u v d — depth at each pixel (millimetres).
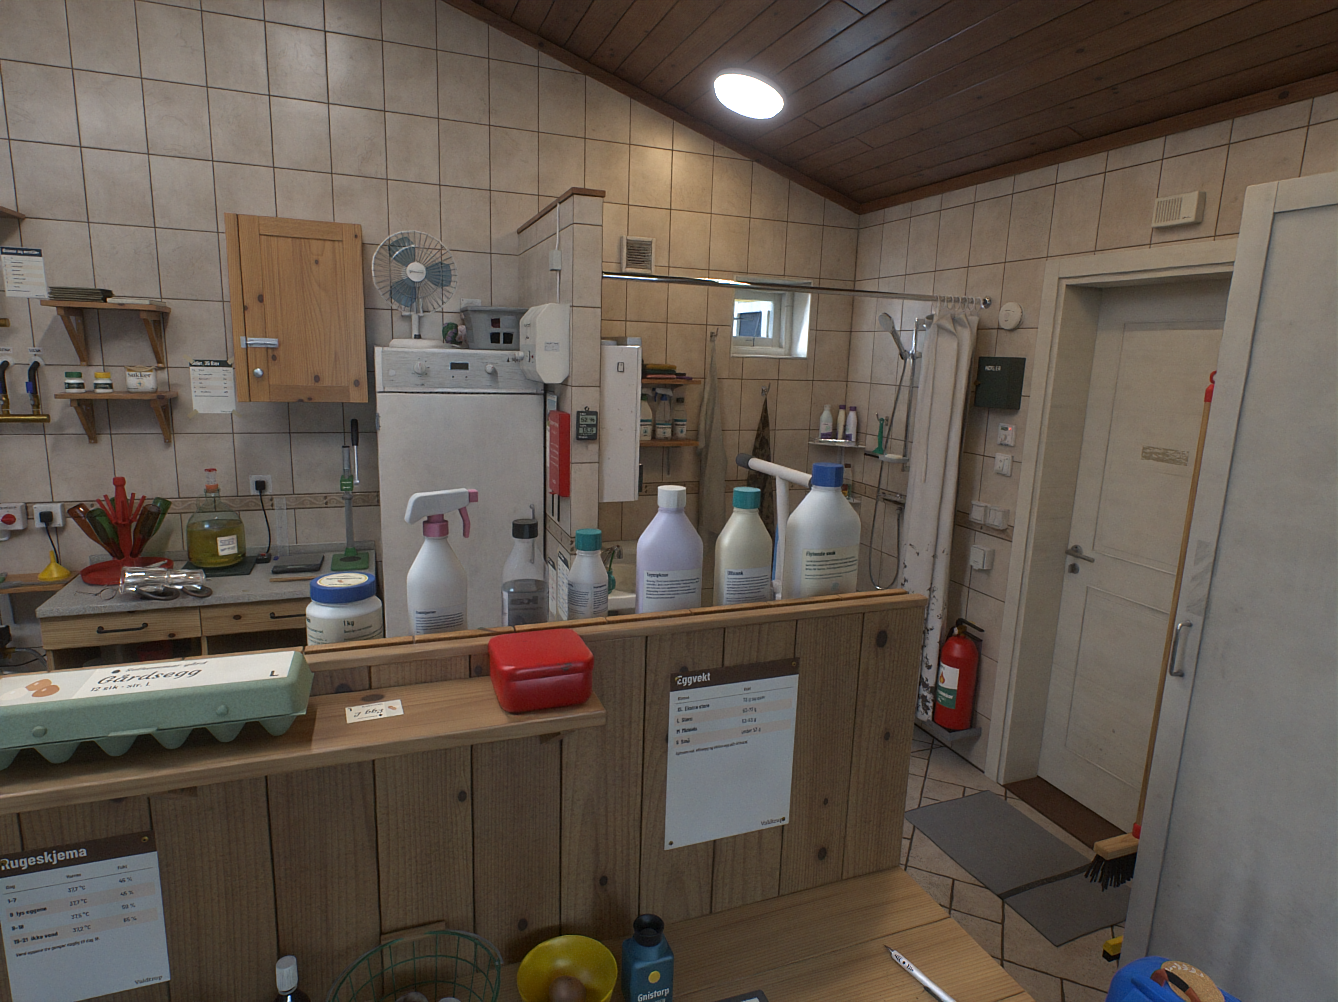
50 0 2647
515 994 1030
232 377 3056
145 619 2638
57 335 2829
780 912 1198
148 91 2791
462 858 1022
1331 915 1596
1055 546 3016
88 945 874
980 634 3248
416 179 3162
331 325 2905
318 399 2931
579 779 1063
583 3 2850
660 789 1114
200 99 2851
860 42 2533
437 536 1045
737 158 3642
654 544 1170
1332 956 1597
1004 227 3043
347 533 3188
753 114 3140
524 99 3254
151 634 2653
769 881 1220
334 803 946
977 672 3267
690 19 2724
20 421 2779
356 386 2970
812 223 3845
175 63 2804
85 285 2831
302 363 2894
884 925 1178
